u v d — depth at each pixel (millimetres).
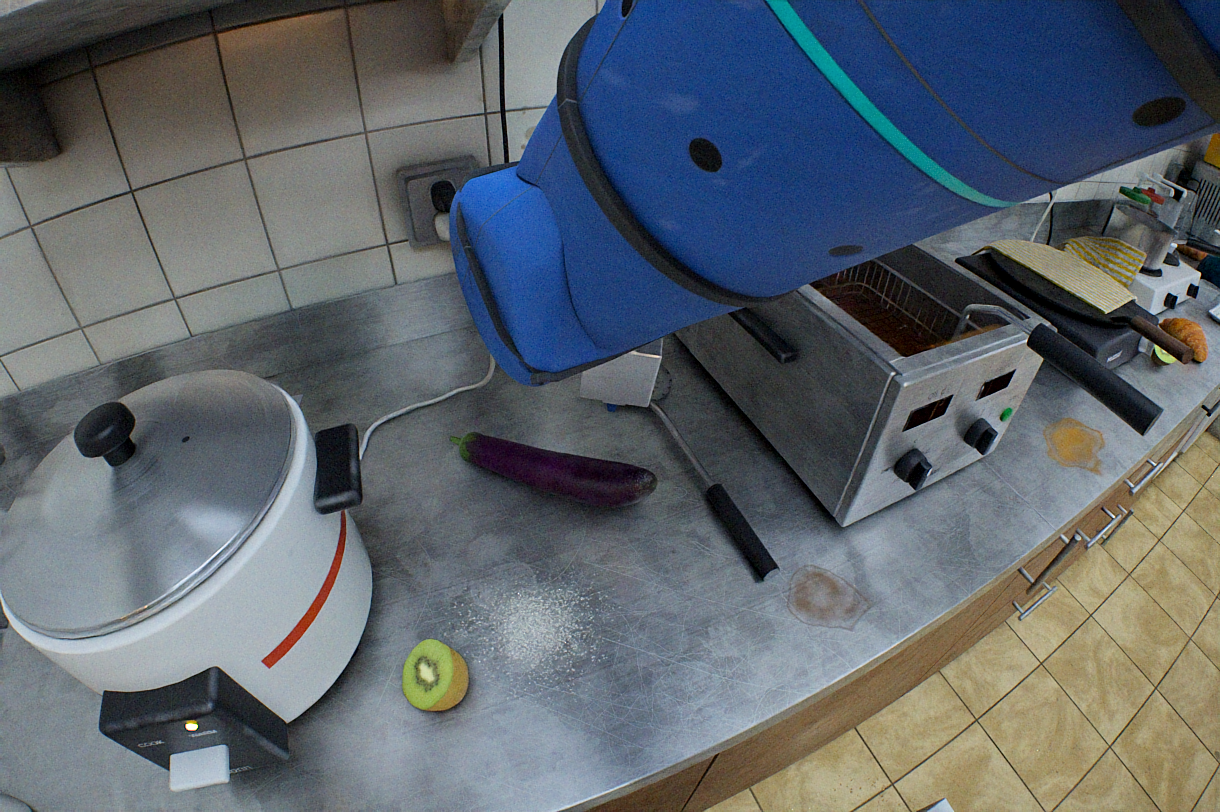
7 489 507
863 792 1019
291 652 312
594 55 118
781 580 474
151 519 252
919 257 594
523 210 176
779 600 458
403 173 601
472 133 632
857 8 61
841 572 478
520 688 396
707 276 143
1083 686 1138
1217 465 1760
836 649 419
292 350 695
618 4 104
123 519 247
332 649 351
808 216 103
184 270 570
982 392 459
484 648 422
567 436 618
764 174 98
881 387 412
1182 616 1244
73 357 552
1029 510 525
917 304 616
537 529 518
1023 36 50
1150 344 722
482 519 526
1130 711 1054
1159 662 1144
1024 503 533
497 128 641
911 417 422
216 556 254
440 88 583
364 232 651
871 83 69
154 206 510
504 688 396
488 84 602
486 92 607
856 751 1095
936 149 74
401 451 595
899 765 1057
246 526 272
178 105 462
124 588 225
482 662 412
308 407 651
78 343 546
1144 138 56
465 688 367
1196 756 910
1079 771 966
